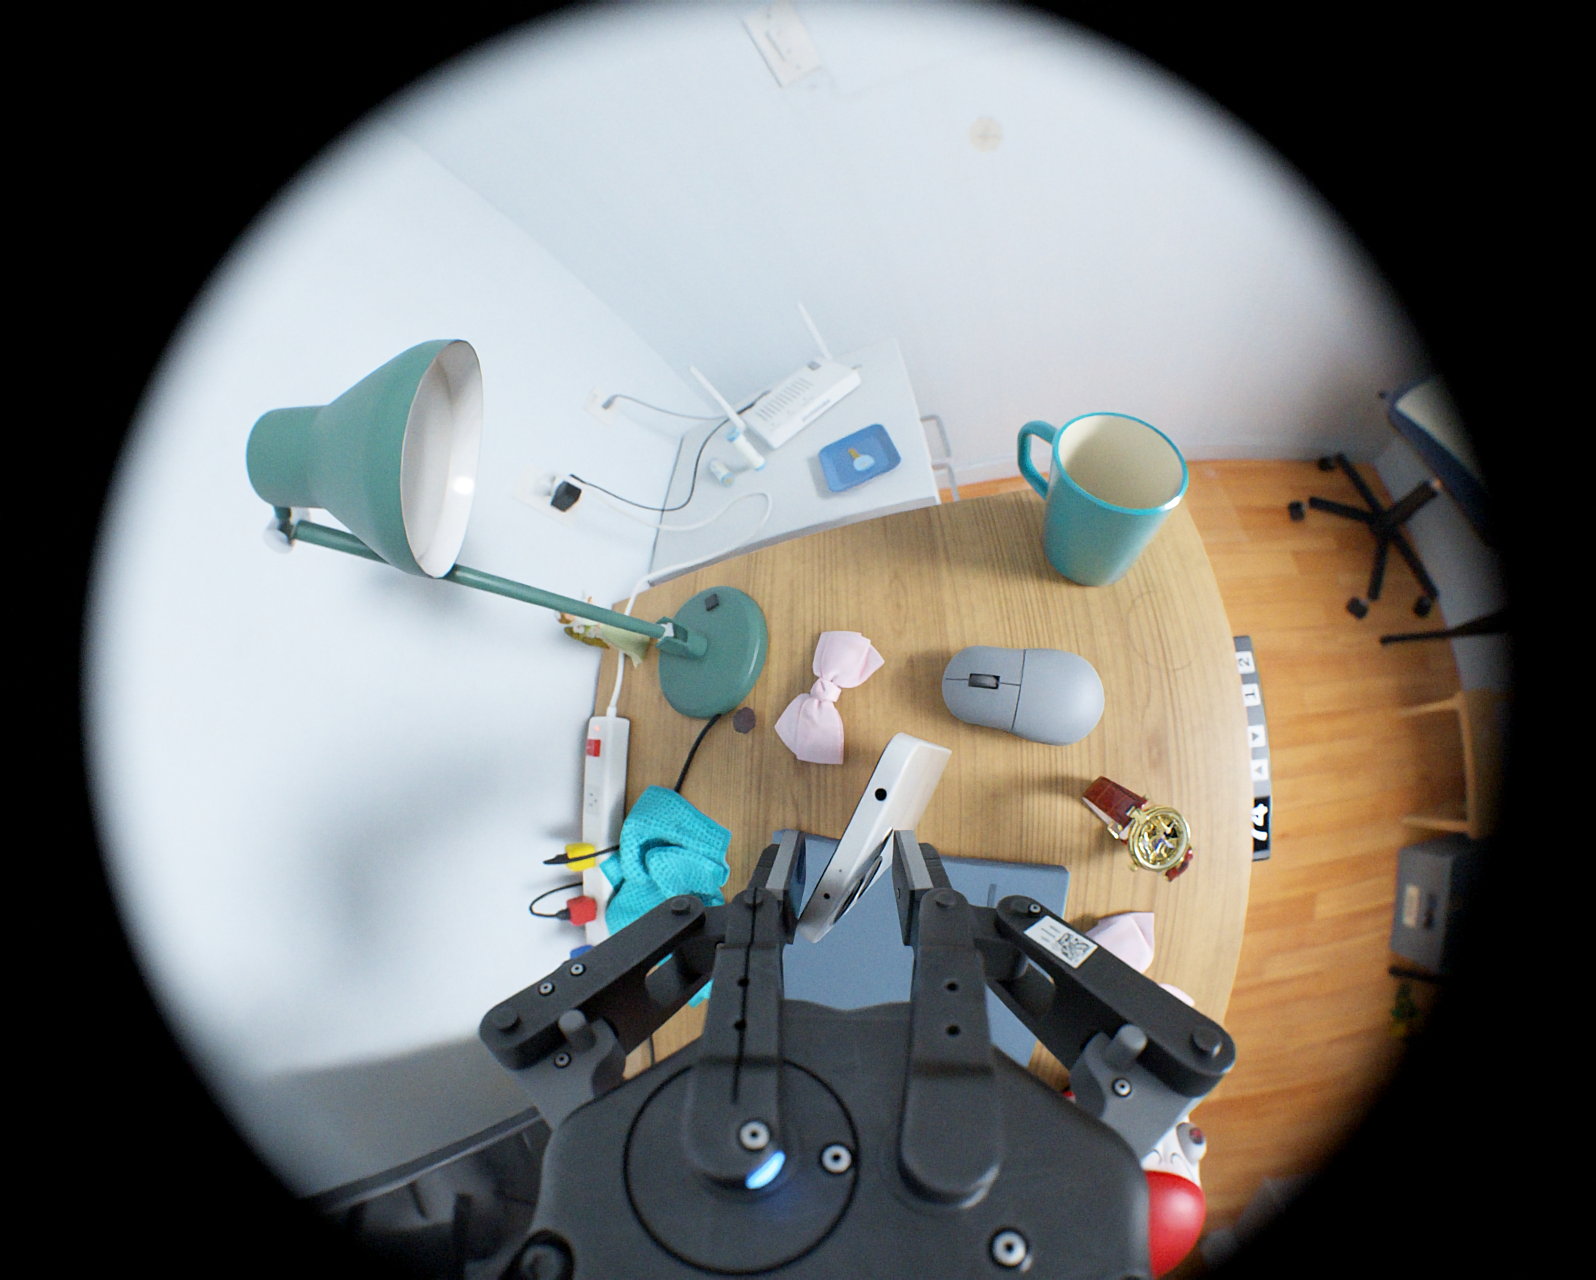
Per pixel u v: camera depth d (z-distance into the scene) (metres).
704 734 0.342
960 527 0.265
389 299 0.141
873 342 0.591
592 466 0.499
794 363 0.660
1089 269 0.301
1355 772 0.278
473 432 0.133
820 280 0.453
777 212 0.316
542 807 0.412
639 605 0.458
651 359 0.594
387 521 0.076
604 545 0.533
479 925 0.294
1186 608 0.167
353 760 0.206
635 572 0.594
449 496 0.142
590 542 0.507
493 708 0.366
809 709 0.280
